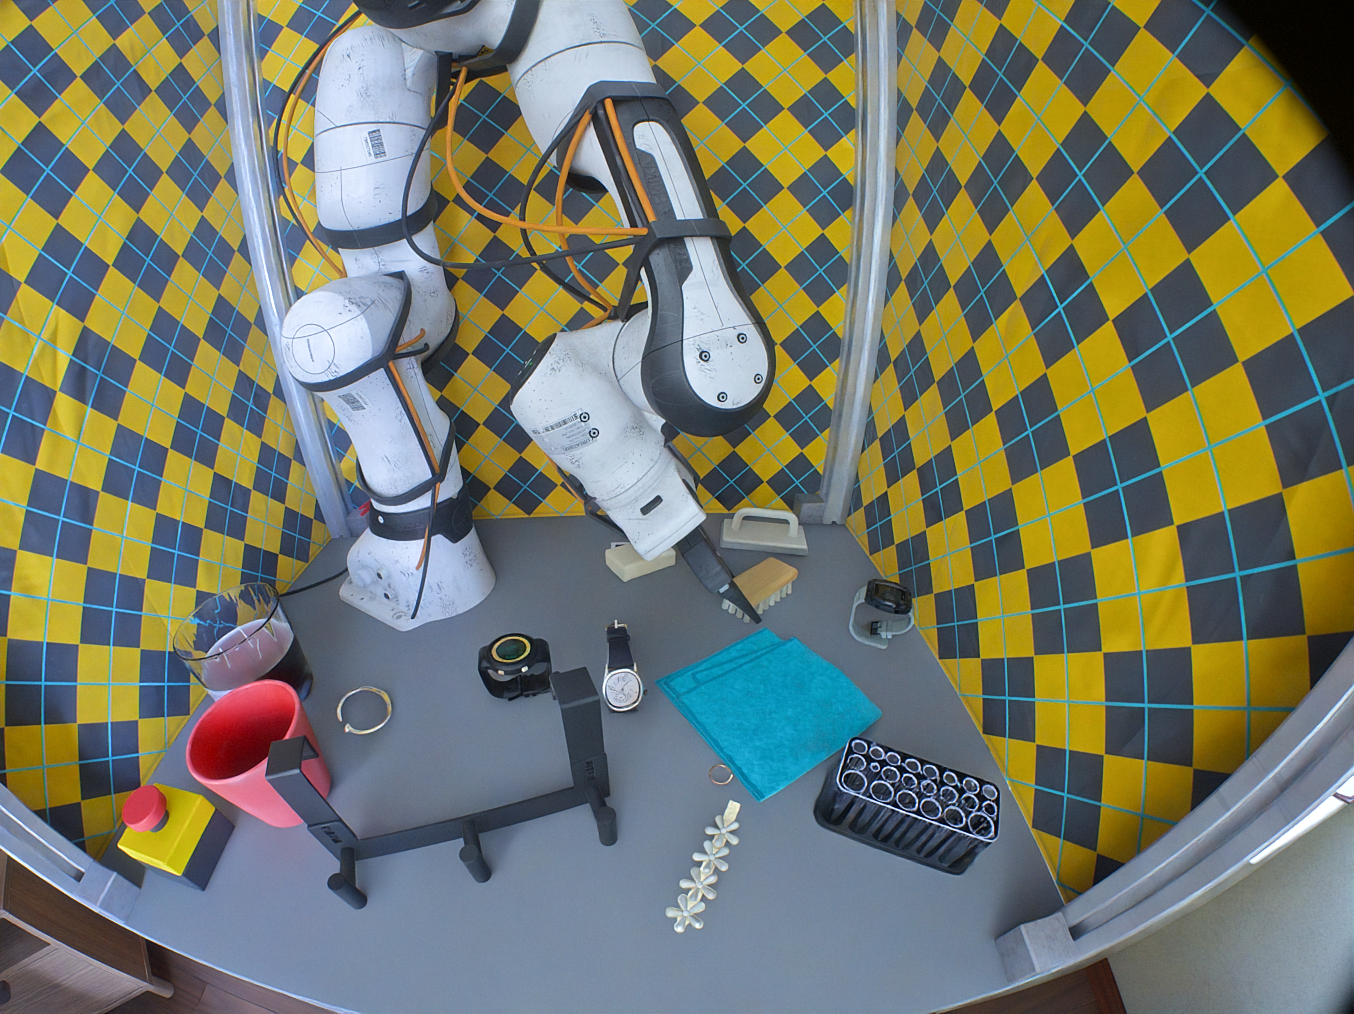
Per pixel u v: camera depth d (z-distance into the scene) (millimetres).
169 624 424
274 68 356
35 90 134
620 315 362
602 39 221
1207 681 158
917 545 510
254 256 488
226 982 690
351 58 239
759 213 495
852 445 640
